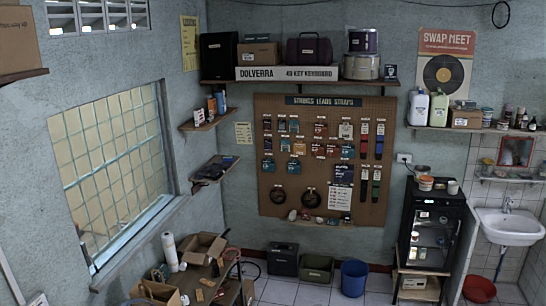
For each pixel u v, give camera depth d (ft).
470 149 8.243
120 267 5.659
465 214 8.172
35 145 4.103
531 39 6.992
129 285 6.211
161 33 6.907
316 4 8.096
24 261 3.941
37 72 3.212
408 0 7.491
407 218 8.226
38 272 4.154
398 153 8.797
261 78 8.142
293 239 10.656
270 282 10.148
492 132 7.342
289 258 10.057
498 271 9.083
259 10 8.508
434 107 7.561
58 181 4.522
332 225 9.551
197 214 9.128
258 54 8.065
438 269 8.205
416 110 7.698
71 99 4.689
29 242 4.024
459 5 7.206
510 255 8.885
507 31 7.089
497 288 9.030
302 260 10.446
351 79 7.648
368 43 7.358
